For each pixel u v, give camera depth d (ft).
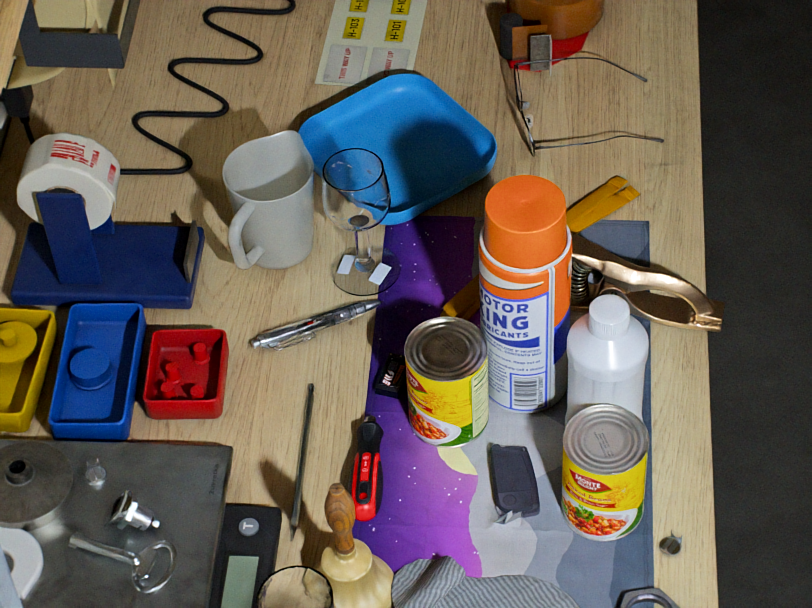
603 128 6.872
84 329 6.346
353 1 7.366
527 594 5.613
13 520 5.673
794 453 9.546
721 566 9.139
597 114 6.919
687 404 6.058
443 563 5.577
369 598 5.556
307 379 6.184
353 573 5.485
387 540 5.769
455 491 5.874
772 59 11.391
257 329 6.329
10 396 6.177
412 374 5.789
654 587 5.631
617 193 6.638
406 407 6.091
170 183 6.780
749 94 11.209
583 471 5.509
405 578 5.656
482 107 6.968
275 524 5.726
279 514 5.755
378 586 5.579
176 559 5.614
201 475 5.818
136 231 6.537
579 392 5.705
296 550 5.763
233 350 6.275
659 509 5.806
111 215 6.691
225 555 5.656
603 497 5.570
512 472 5.855
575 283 6.244
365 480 5.782
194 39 7.266
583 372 5.608
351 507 5.300
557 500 5.838
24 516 5.677
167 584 5.573
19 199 6.158
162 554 5.641
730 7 11.703
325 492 5.895
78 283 6.380
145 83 7.119
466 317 6.295
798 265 10.342
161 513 5.734
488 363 5.959
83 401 6.151
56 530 5.712
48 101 7.075
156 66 7.177
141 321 6.253
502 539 5.754
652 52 7.118
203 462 5.849
